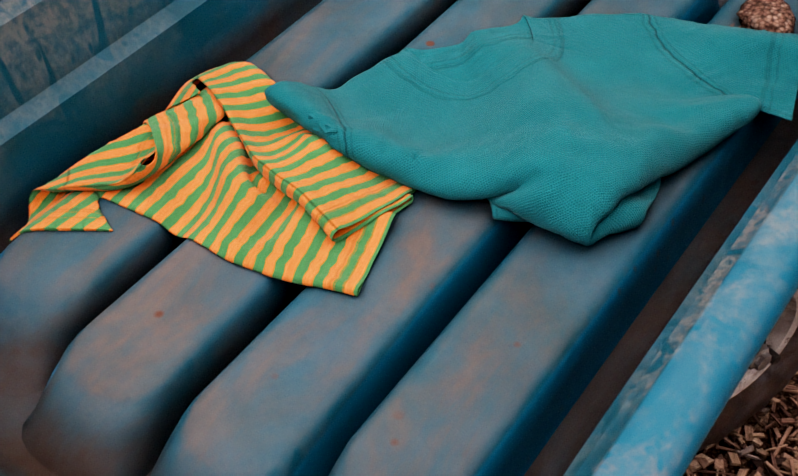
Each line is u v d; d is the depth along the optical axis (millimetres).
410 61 920
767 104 874
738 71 896
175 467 680
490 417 681
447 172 798
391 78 905
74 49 861
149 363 714
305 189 790
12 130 827
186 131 839
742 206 865
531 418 697
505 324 730
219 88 878
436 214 801
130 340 727
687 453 482
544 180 768
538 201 767
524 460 706
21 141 833
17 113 834
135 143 844
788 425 1095
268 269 762
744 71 896
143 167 802
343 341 723
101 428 703
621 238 782
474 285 795
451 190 795
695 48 917
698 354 508
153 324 736
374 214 789
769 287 536
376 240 779
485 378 701
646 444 476
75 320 764
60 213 804
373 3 981
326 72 917
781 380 1046
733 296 531
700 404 492
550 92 834
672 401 491
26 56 829
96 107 879
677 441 479
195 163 838
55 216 802
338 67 923
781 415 1103
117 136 905
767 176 886
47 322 759
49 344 760
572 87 842
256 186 818
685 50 919
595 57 918
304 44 942
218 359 740
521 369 705
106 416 703
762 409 1098
